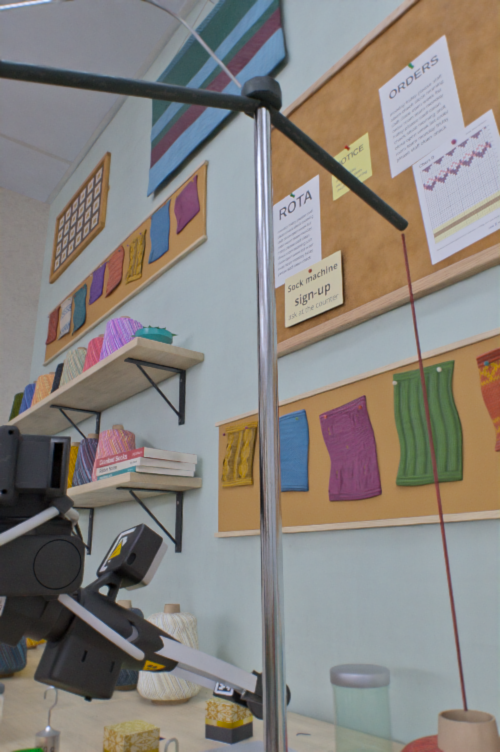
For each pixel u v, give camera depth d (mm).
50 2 281
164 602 1373
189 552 1326
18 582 352
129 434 1512
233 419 1254
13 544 356
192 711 960
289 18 1408
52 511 364
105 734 690
